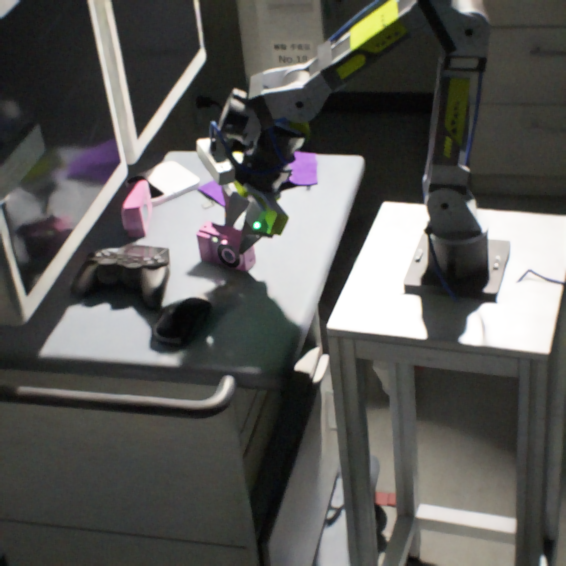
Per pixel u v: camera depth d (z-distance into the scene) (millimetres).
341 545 2160
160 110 1814
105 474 1738
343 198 1834
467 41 1479
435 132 1559
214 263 1714
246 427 1673
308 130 1589
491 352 1572
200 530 1761
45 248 1439
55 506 1812
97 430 1685
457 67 1503
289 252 1718
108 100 1607
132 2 1673
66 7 1461
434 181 1606
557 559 2321
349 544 1899
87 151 1547
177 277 1693
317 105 1540
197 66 1977
